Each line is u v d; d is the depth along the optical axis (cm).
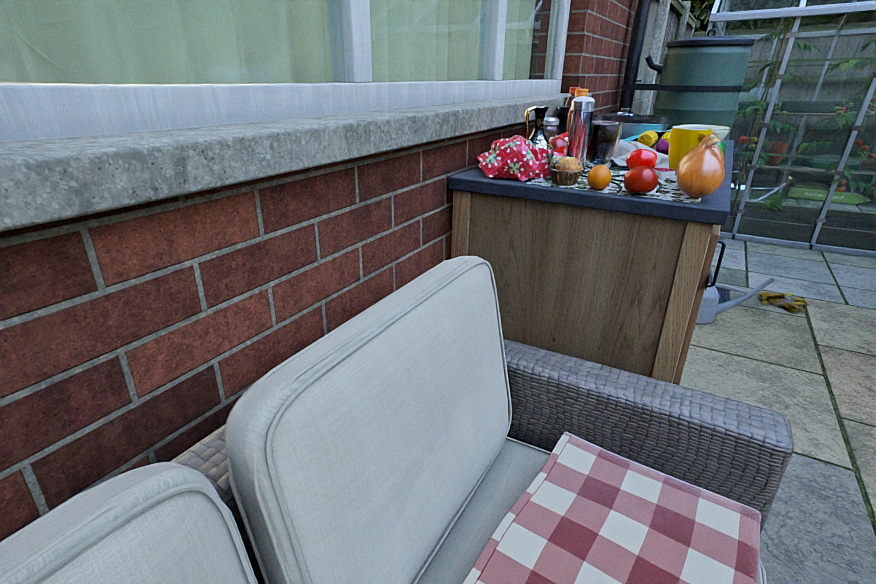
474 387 85.3
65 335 51.1
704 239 94.5
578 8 189.0
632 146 133.6
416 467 70.5
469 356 82.6
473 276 85.9
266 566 55.0
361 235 92.3
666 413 91.1
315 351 59.5
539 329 120.0
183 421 66.1
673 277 100.4
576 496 78.6
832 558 126.1
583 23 189.9
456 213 119.1
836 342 226.8
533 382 102.8
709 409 90.2
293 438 51.3
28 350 48.6
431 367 72.1
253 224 69.3
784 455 83.5
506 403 99.6
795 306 256.5
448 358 76.4
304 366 56.1
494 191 110.6
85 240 50.8
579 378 99.2
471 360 83.4
